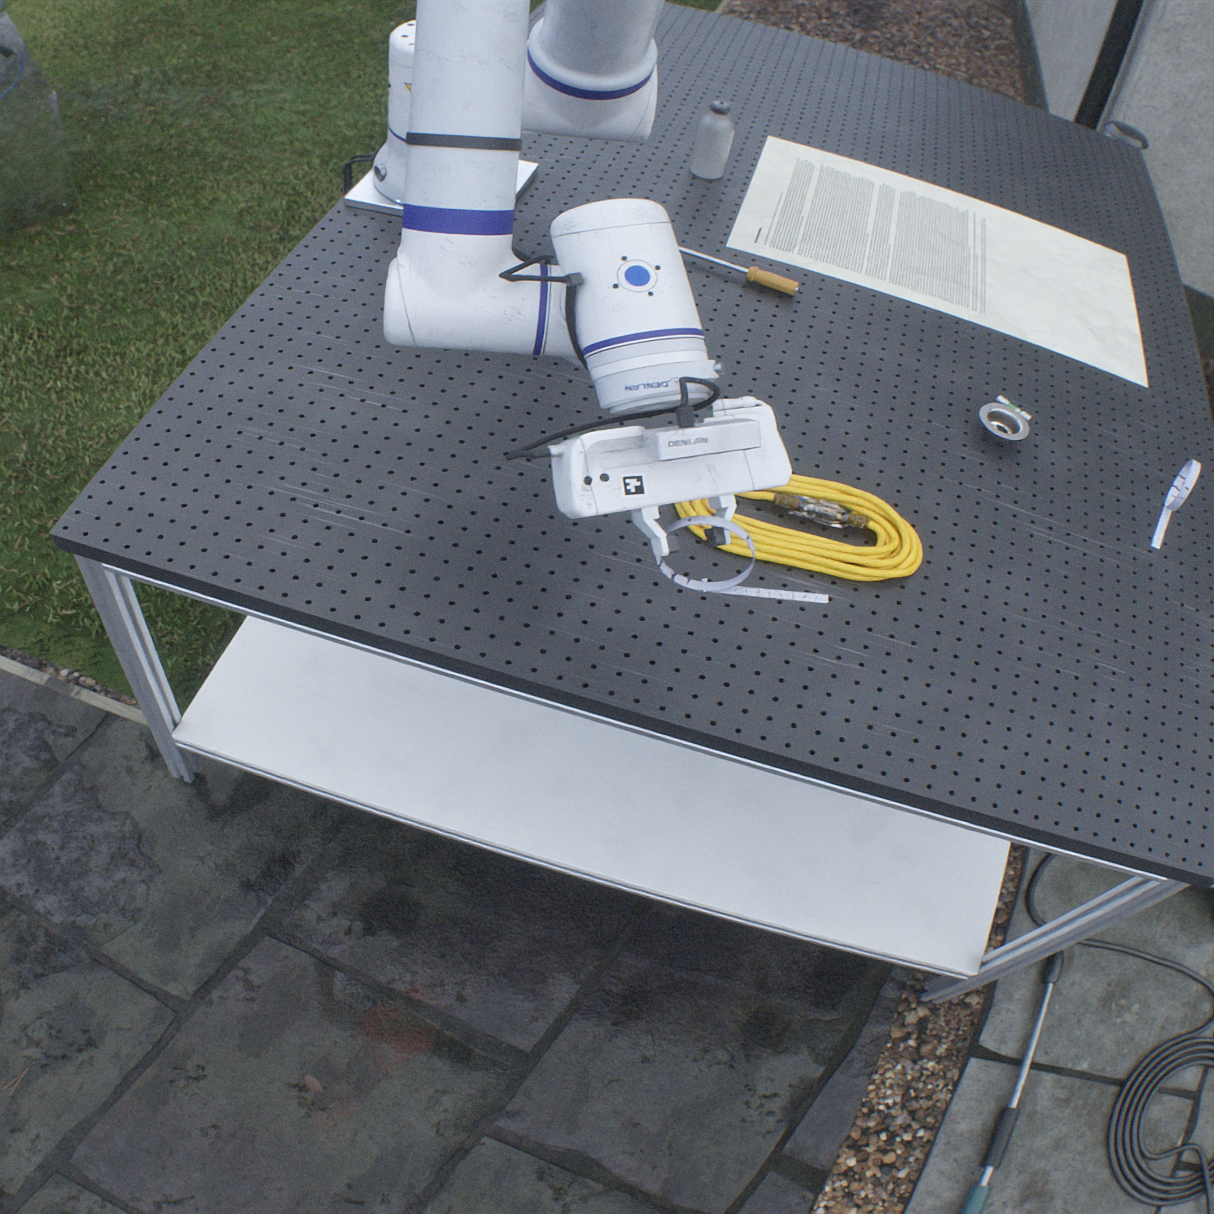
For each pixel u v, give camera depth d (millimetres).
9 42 2249
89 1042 1574
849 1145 1465
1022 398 1355
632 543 1195
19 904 1711
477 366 1351
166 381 2393
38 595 2067
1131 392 1379
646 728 1098
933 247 1553
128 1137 1483
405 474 1247
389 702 1690
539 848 1553
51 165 2637
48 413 2346
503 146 941
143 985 1638
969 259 1541
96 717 1915
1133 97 2085
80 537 1193
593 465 905
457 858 1774
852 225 1572
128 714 1918
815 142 1729
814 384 1351
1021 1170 1399
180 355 2423
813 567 1170
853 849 1544
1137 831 983
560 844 1557
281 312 1409
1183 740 1046
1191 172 2172
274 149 2978
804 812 1582
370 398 1316
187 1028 1596
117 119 3112
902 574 1157
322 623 1148
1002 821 1004
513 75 912
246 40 3453
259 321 1398
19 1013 1596
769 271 1487
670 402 916
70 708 1924
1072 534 1216
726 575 1172
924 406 1335
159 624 2023
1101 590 1171
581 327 923
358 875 1756
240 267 2640
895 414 1324
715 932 1695
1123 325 1474
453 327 1022
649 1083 1545
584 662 1108
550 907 1724
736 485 933
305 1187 1444
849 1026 1587
